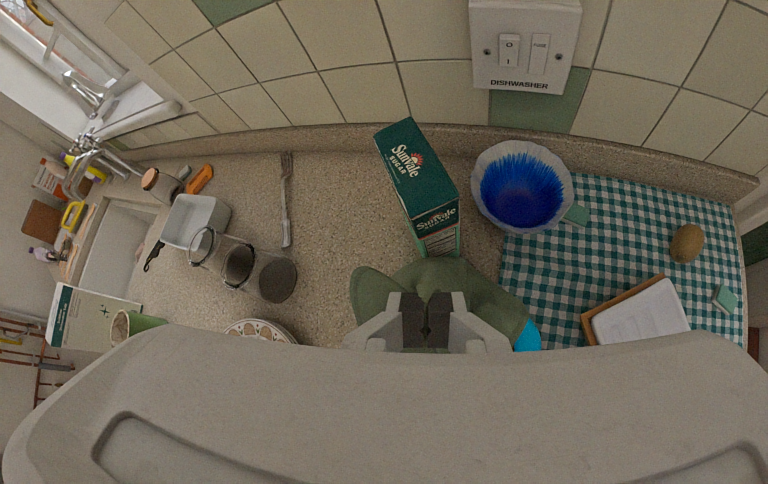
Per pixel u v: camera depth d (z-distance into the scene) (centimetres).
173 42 28.8
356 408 5.2
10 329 86.6
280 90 35.9
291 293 40.0
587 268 27.3
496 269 31.7
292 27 25.4
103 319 42.4
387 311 10.1
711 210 22.1
